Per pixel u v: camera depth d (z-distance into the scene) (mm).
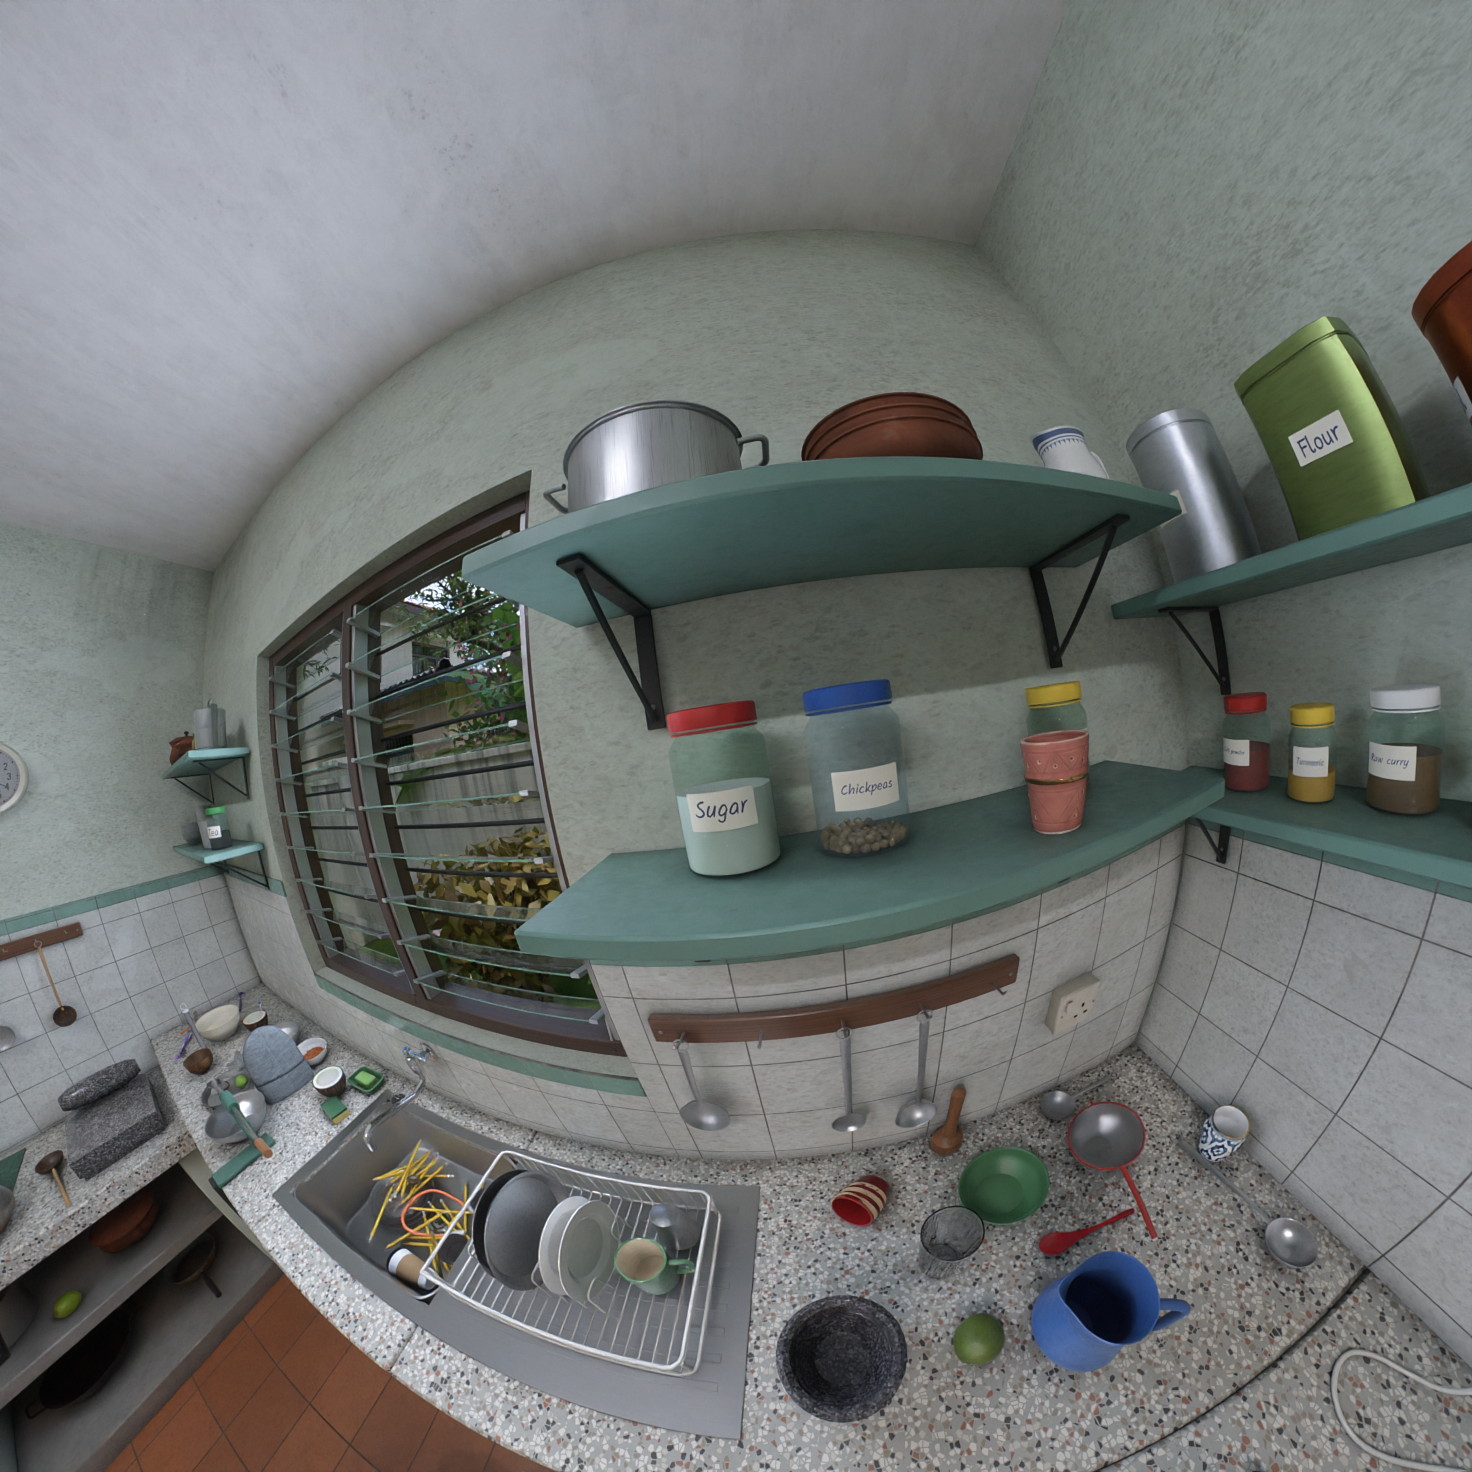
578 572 307
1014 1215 215
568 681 507
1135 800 272
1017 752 466
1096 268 218
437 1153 439
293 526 580
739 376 482
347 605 604
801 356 474
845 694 353
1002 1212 234
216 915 569
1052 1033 420
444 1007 604
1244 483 197
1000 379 447
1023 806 373
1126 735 448
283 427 442
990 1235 203
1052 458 288
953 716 472
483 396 518
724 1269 239
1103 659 450
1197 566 256
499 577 286
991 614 465
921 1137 469
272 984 655
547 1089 524
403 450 535
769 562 389
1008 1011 459
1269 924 201
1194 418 188
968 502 272
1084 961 447
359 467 550
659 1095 505
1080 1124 316
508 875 671
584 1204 276
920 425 262
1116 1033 436
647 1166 477
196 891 505
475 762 2755
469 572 264
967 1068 465
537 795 572
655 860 444
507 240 340
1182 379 213
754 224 445
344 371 435
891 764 352
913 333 456
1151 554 432
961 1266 170
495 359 516
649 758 500
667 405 281
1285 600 188
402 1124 451
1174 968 386
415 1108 479
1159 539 412
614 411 276
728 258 476
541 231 351
